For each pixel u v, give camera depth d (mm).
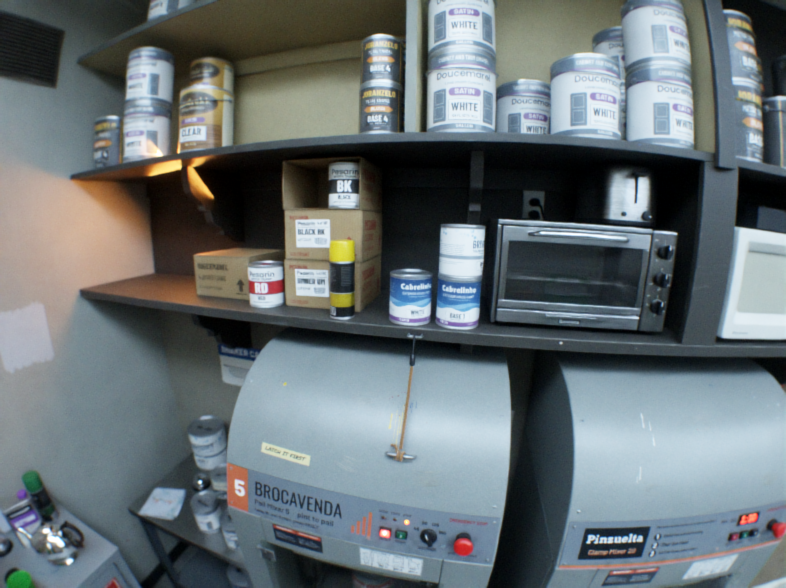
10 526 570
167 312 1464
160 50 863
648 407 651
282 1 780
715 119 531
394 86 713
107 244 1175
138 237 1332
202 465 1314
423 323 803
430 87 715
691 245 673
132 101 861
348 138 730
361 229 859
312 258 902
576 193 995
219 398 1487
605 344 688
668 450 580
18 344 808
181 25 825
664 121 584
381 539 656
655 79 576
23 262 826
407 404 713
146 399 1392
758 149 528
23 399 809
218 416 1515
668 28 528
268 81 1146
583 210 852
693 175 653
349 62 1071
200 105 822
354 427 729
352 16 881
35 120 789
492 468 643
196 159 855
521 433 1187
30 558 568
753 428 545
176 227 1360
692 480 537
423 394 761
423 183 1081
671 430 601
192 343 1461
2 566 486
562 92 651
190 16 786
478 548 612
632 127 655
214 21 837
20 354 814
